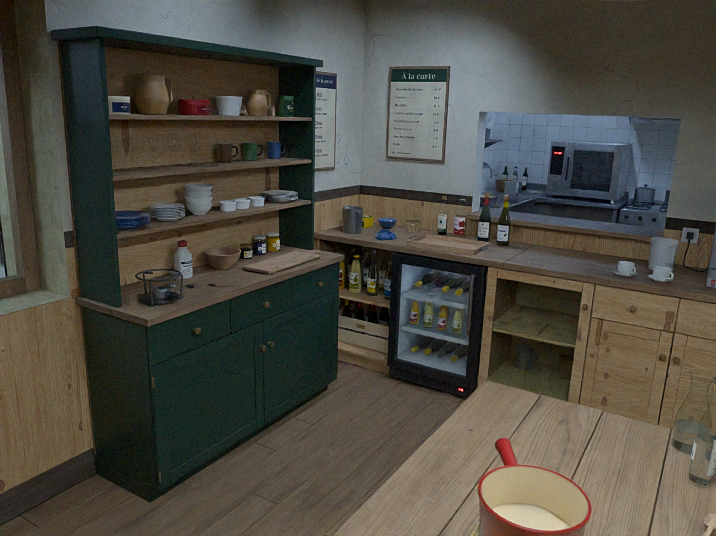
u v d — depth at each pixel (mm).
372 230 4182
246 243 3380
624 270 3144
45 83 2379
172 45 2474
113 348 2555
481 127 3995
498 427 1911
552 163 6320
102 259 2472
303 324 3346
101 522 2507
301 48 3663
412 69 4082
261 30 3339
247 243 3380
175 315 2485
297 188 3588
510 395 2135
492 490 1293
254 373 3038
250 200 3252
